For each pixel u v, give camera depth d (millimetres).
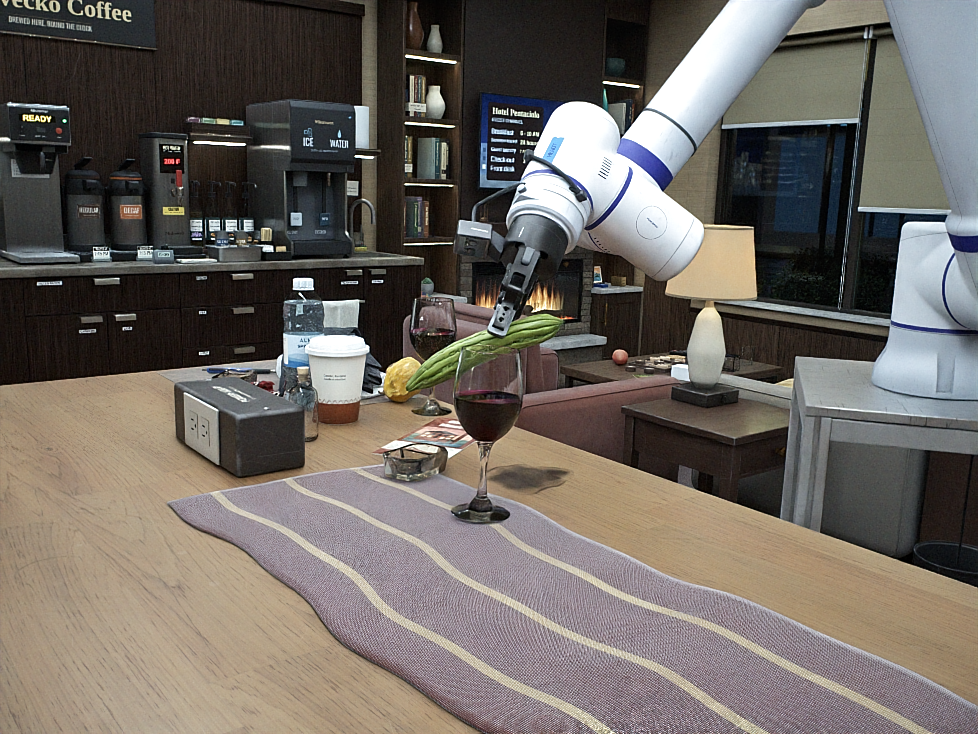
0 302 3663
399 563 848
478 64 5320
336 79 5071
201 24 4576
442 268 5586
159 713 601
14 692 621
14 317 3703
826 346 5276
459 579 817
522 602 775
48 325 3787
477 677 651
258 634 711
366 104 5234
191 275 4117
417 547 887
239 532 908
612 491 1076
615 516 993
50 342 3803
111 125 4399
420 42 5161
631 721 604
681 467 4295
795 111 5389
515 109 5441
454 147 5368
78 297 3840
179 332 4128
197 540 893
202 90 4634
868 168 5063
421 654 681
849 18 4981
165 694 624
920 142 4821
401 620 735
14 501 986
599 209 1162
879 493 2904
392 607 757
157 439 1237
